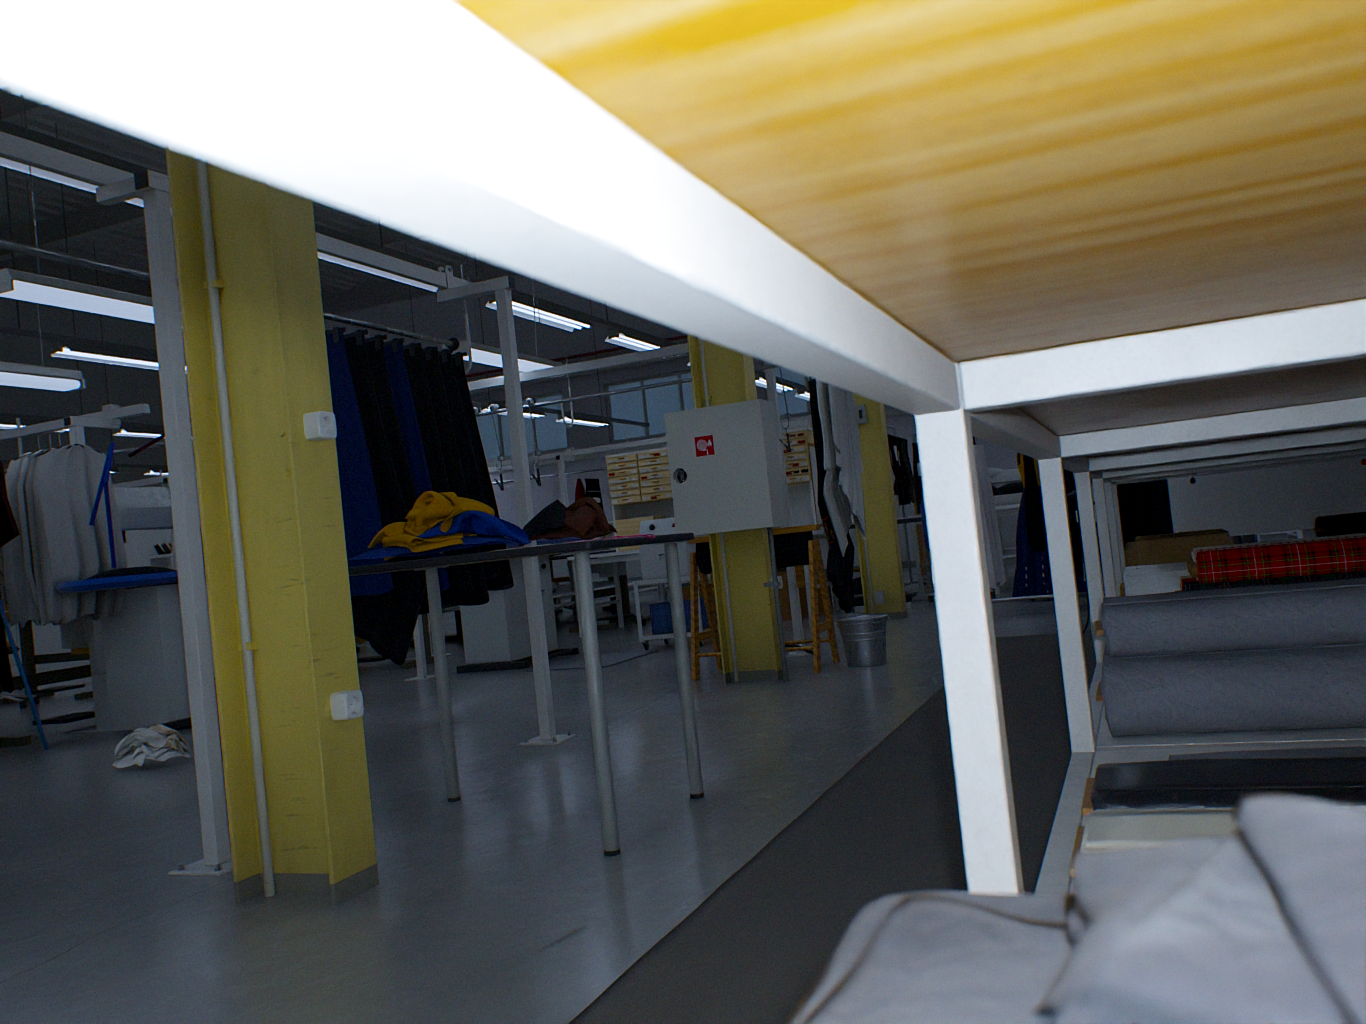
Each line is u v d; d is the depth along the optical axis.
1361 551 3.510
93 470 6.393
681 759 3.969
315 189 0.249
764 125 0.351
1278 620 1.998
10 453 17.693
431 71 0.238
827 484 6.345
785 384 16.057
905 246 0.525
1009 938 0.336
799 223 0.467
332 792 2.652
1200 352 0.861
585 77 0.302
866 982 0.328
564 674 7.294
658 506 11.118
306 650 2.739
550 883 2.619
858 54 0.306
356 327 22.859
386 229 18.798
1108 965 0.217
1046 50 0.317
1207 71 0.345
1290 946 0.221
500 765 4.229
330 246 4.133
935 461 0.936
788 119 0.348
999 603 9.291
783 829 2.858
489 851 2.972
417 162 0.239
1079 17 0.297
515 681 7.181
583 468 20.969
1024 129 0.380
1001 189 0.448
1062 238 0.542
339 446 4.132
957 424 0.928
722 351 6.022
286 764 2.767
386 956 2.235
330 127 0.216
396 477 4.199
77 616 6.256
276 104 0.203
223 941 2.442
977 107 0.355
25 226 17.121
